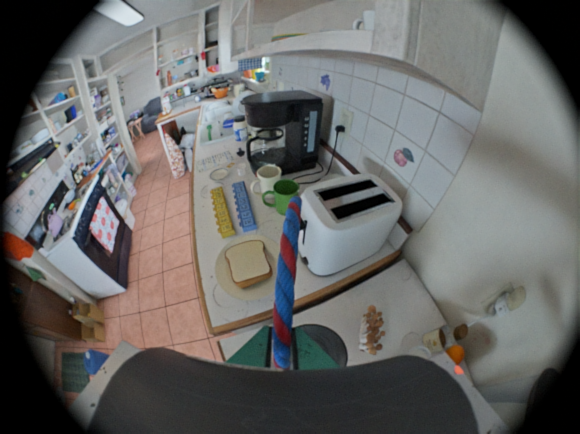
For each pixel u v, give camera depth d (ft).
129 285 3.935
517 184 0.508
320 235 1.224
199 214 2.011
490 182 0.738
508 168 0.552
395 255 1.780
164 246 5.018
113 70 2.410
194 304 4.025
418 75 0.891
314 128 2.094
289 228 0.333
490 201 0.776
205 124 3.815
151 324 3.392
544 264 0.302
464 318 1.087
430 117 1.011
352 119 1.853
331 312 1.432
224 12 2.792
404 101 1.158
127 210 5.049
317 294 1.515
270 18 1.797
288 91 2.035
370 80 1.358
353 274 1.642
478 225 0.921
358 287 1.579
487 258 0.864
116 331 2.802
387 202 1.428
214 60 5.556
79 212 1.980
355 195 1.375
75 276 2.025
